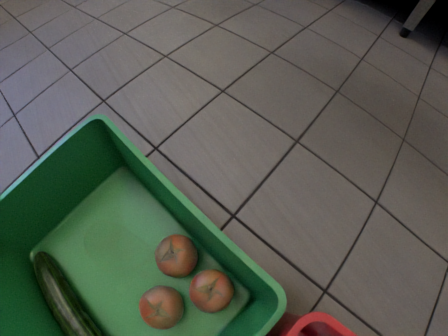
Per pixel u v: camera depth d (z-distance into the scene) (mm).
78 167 366
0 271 281
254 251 387
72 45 650
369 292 348
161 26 670
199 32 649
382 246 383
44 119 515
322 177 445
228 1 742
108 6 758
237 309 343
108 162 416
